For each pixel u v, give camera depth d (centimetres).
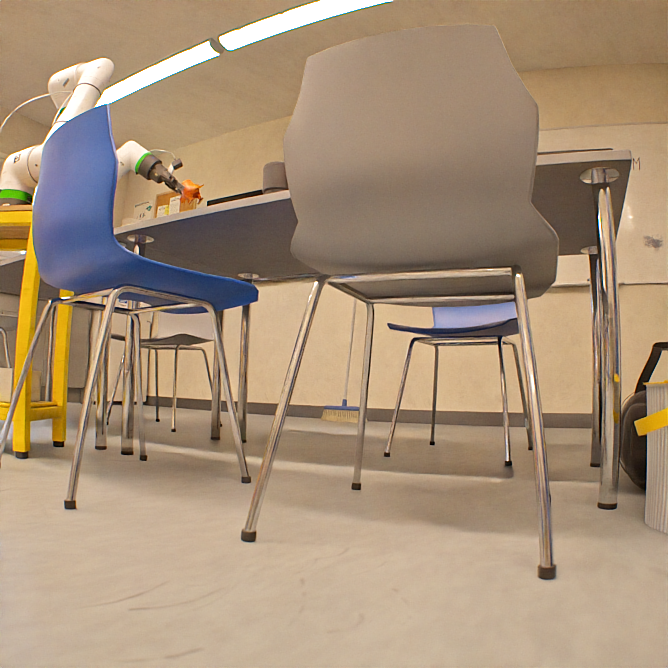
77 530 66.7
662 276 294.8
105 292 101.0
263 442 207.7
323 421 357.0
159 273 100.2
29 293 122.7
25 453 119.4
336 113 76.5
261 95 400.2
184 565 58.7
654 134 301.7
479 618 46.2
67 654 32.1
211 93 393.4
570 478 127.7
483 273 77.6
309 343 401.9
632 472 102.1
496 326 157.6
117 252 91.8
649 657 33.2
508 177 69.0
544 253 79.2
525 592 52.4
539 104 341.0
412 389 362.2
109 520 74.7
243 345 205.8
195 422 296.3
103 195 89.4
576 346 317.0
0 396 123.4
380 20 301.6
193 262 189.8
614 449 91.0
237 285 117.1
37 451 134.2
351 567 62.3
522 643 39.9
